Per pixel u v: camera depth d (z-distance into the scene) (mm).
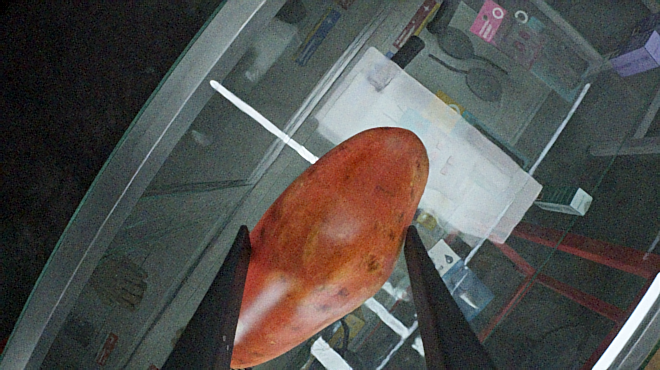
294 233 182
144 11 1168
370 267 190
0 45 1158
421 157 202
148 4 1167
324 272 180
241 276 181
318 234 178
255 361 225
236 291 170
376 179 186
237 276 173
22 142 1184
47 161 1191
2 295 1217
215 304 153
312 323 203
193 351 135
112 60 1176
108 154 1195
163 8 1169
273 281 189
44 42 1164
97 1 1161
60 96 1178
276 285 189
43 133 1185
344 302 197
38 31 1160
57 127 1185
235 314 167
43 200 1199
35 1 1152
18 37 1159
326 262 179
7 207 1197
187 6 1171
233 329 162
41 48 1165
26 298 1219
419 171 199
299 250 180
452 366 131
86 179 1199
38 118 1181
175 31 1175
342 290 191
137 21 1170
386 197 185
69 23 1163
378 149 191
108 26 1168
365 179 185
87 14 1163
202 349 136
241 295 180
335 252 178
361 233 180
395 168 190
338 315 205
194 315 149
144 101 1188
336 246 177
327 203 181
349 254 179
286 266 184
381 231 185
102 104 1184
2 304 1219
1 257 1208
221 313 150
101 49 1172
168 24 1173
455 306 153
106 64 1176
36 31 1160
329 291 188
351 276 187
